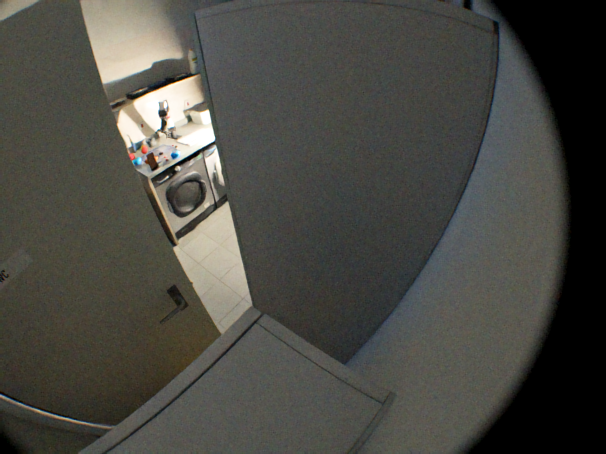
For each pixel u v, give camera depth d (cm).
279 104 38.2
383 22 19.4
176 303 99.8
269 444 12.3
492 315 6.6
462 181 23.3
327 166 39.1
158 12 188.0
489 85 14.4
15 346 49.0
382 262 41.6
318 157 39.3
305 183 44.9
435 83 19.7
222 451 12.1
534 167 5.9
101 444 12.0
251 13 29.8
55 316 59.5
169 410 14.8
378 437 9.8
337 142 35.0
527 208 6.3
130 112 223.2
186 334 116.5
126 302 80.1
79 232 58.4
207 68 43.6
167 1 186.9
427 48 17.8
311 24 25.6
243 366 17.2
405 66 21.2
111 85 195.2
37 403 58.4
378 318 51.3
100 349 78.0
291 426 13.1
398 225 34.9
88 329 71.0
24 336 51.5
